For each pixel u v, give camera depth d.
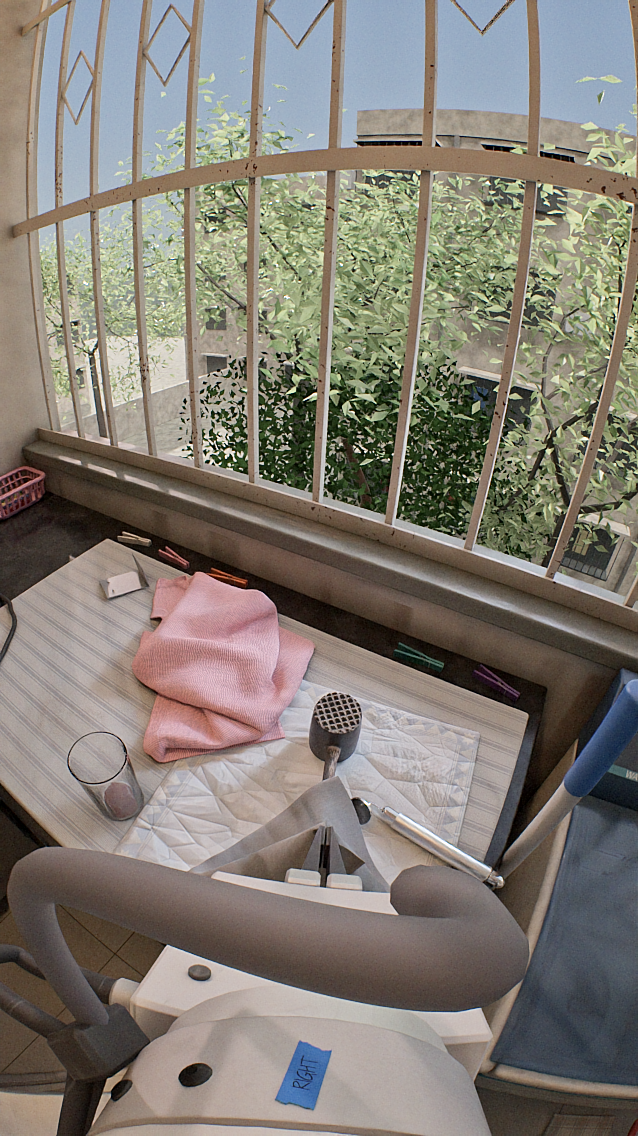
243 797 0.438
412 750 0.489
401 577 0.609
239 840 0.400
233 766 0.468
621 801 0.461
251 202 0.492
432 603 0.616
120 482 0.819
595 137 1.799
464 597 0.573
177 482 0.803
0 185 0.623
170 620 0.583
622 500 3.686
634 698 0.238
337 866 0.189
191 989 0.083
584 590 0.587
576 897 0.594
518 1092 0.384
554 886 0.396
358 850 0.383
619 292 2.619
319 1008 0.065
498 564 0.584
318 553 0.662
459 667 0.609
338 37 0.310
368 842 0.401
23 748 0.458
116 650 0.596
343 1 0.272
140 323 0.685
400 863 0.383
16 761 0.442
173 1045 0.054
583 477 0.475
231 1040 0.053
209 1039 0.054
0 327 0.795
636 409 4.397
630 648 0.493
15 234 0.709
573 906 0.611
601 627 0.525
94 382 13.676
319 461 0.654
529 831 0.350
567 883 0.585
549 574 0.556
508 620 0.554
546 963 0.598
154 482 0.802
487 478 0.541
